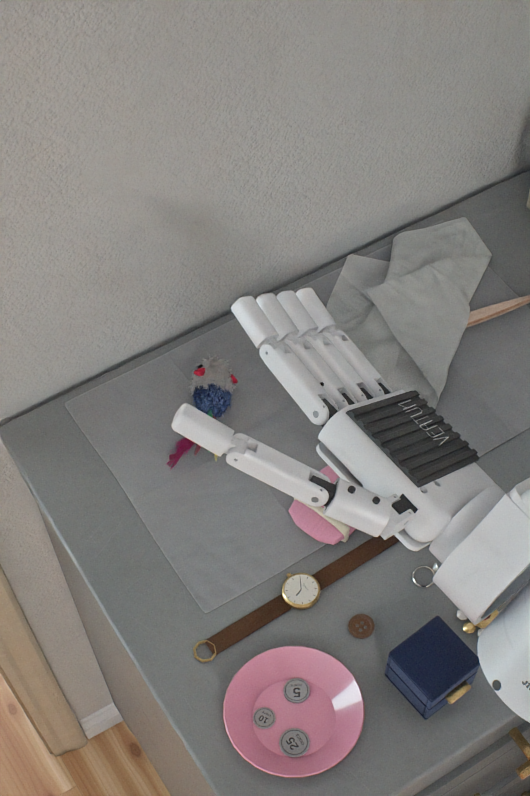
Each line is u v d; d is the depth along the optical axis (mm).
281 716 879
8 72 784
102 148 889
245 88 928
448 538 596
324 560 963
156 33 833
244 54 898
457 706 883
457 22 1009
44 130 842
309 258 1153
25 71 792
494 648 585
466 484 620
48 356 1038
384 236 1198
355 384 654
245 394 1064
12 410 1064
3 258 916
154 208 974
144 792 1686
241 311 642
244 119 954
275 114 970
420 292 1100
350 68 979
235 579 953
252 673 888
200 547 972
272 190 1043
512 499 566
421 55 1017
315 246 1143
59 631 1438
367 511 570
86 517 992
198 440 561
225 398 1033
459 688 859
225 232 1050
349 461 610
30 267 941
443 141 1132
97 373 1097
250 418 1048
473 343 1092
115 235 971
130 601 944
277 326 653
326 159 1053
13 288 948
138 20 814
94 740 1736
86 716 1687
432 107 1082
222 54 885
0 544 1217
